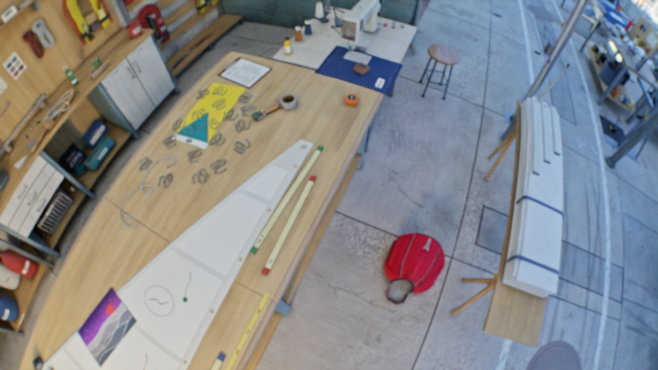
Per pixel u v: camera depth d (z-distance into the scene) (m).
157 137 1.583
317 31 2.063
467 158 2.461
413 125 2.632
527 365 1.610
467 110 2.745
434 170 2.399
